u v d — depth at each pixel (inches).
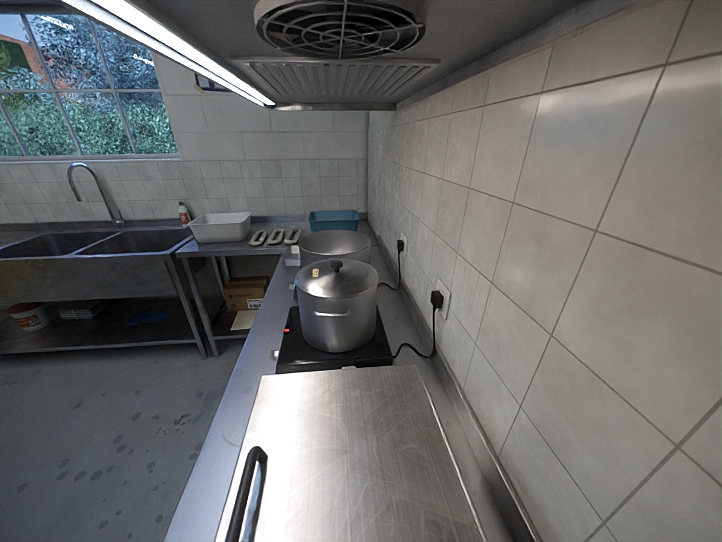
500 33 15.32
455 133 23.82
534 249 15.05
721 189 7.61
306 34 14.17
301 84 27.35
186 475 51.78
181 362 78.62
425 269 33.50
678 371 8.80
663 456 9.30
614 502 11.09
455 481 13.21
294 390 18.15
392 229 51.19
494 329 19.28
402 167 41.99
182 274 71.14
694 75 8.05
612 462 11.12
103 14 10.94
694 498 8.49
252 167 78.69
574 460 12.99
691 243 8.33
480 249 20.65
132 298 94.89
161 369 76.19
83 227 81.60
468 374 23.50
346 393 17.91
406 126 38.76
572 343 12.85
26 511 46.41
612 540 11.22
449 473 13.54
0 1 60.76
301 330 33.17
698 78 7.96
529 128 14.97
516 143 16.08
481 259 20.58
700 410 8.28
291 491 12.87
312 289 27.05
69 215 79.95
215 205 82.66
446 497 12.61
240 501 11.25
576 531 13.01
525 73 15.05
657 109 9.03
